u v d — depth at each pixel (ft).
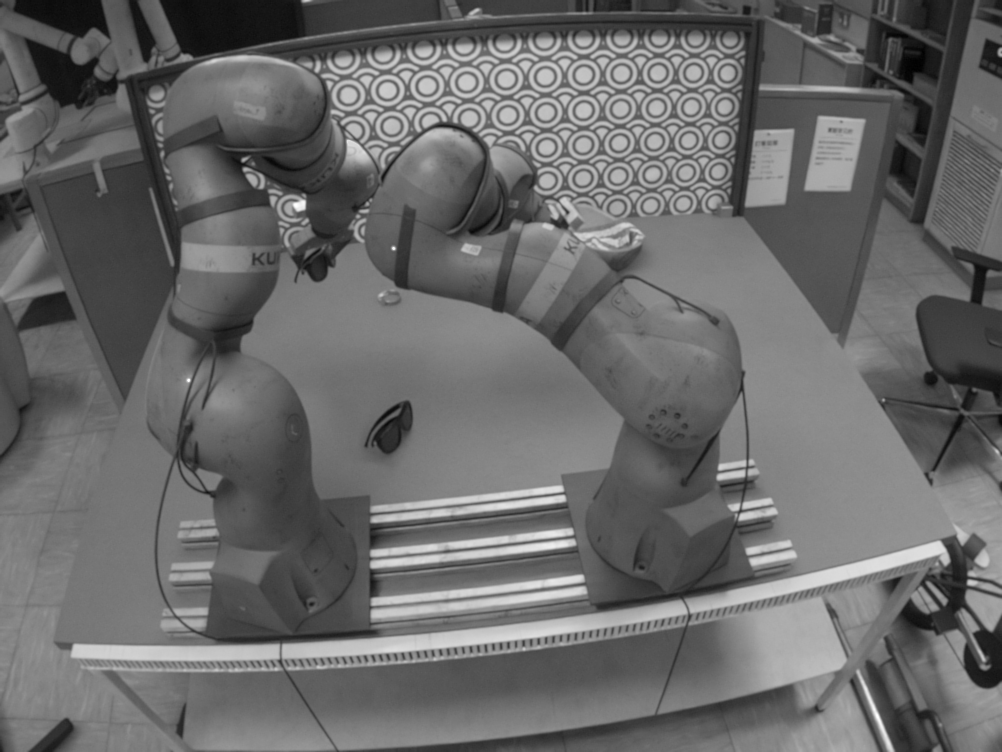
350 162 3.887
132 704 4.294
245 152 2.815
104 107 11.504
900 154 13.369
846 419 4.794
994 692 5.558
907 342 9.783
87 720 5.901
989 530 7.059
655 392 2.936
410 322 5.909
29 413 9.531
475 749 5.832
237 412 2.904
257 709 5.408
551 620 3.793
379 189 3.112
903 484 4.292
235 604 3.512
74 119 11.247
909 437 8.324
